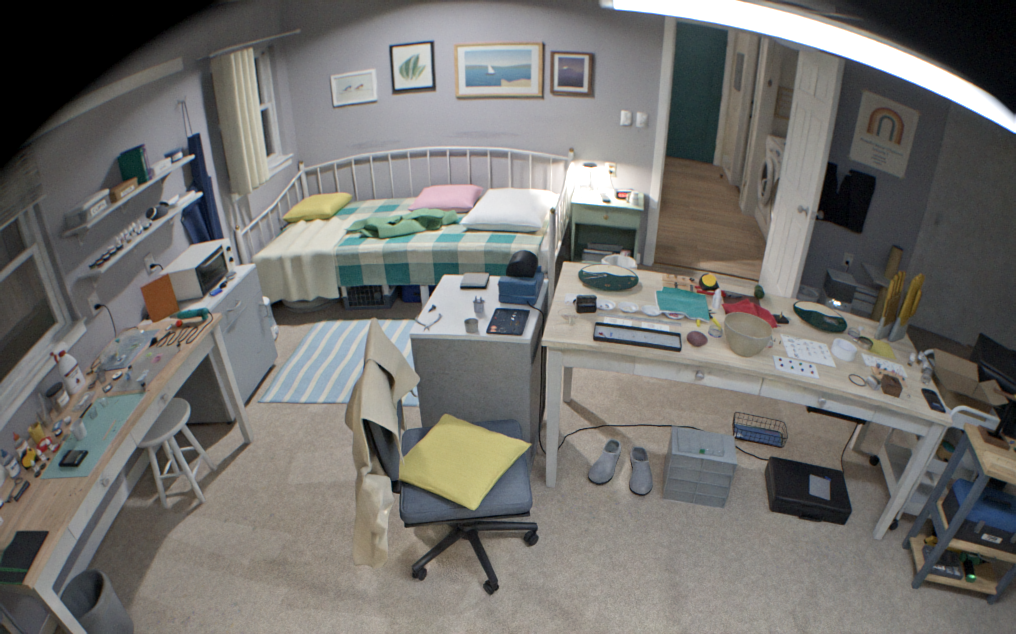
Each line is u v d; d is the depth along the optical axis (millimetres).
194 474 2649
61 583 2377
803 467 2732
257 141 2606
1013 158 2302
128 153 1784
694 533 2628
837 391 2034
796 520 2686
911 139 2565
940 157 2578
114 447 1883
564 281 2364
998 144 2272
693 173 5553
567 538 2603
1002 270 3157
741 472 2836
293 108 3039
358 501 1853
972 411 2029
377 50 2669
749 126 4740
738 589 2479
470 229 3257
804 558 2571
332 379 3209
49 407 2051
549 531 2621
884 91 2327
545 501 2710
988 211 2779
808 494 2638
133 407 1991
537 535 2554
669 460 2580
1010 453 1926
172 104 1954
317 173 3547
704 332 2171
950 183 2736
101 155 1695
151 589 2473
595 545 2585
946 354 2205
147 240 2321
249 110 2401
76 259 1881
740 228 4601
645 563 2540
